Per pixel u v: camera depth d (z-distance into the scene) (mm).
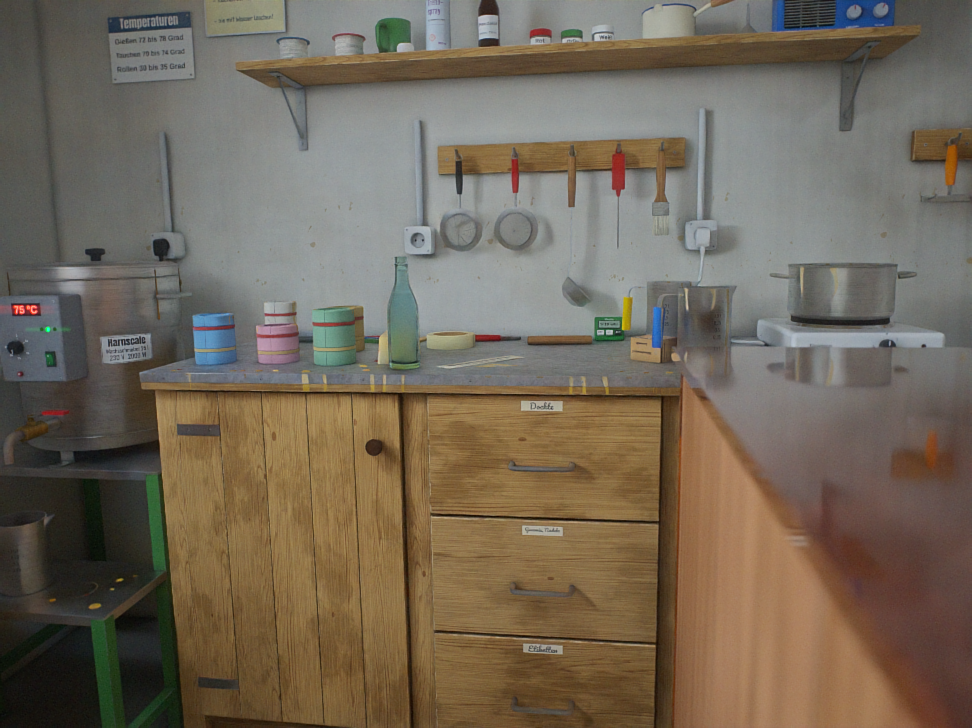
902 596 328
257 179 1952
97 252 1708
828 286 1415
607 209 1836
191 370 1433
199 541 1478
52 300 1498
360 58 1670
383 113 1880
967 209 1720
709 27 1742
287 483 1432
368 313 1963
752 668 612
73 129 2005
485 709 1441
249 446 1432
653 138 1777
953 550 376
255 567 1469
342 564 1441
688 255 1825
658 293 1614
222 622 1498
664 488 1346
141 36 1935
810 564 399
